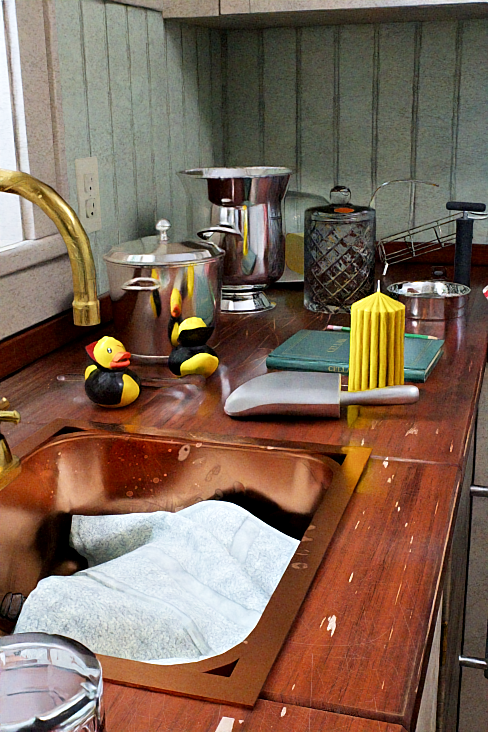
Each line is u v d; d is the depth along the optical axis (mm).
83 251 705
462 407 1035
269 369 1193
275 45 1891
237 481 943
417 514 774
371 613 628
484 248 1863
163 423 1002
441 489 822
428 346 1220
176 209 1755
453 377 1145
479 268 1850
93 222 1414
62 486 973
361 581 669
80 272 709
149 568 868
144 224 1614
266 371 1184
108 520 959
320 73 1879
